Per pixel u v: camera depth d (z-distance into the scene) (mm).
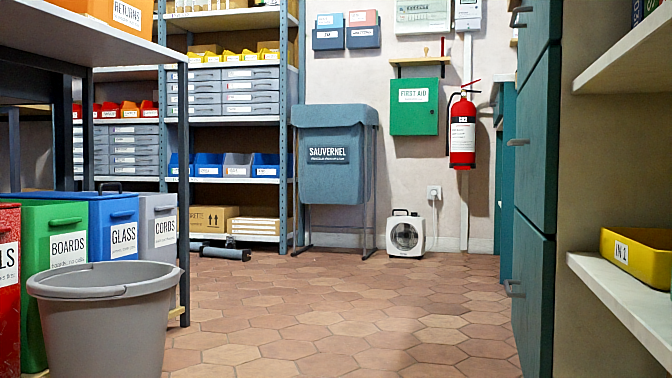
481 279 2422
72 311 961
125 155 3297
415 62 3064
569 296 756
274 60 2999
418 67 3172
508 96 2274
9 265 1043
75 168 3392
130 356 1009
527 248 987
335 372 1325
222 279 2385
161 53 1515
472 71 3096
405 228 2929
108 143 3328
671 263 504
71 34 1295
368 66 3249
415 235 2982
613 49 512
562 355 763
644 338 403
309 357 1426
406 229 2996
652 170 722
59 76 1696
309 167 2930
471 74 3098
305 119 2890
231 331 1643
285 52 2979
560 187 752
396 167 3235
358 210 3308
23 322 1110
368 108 2866
